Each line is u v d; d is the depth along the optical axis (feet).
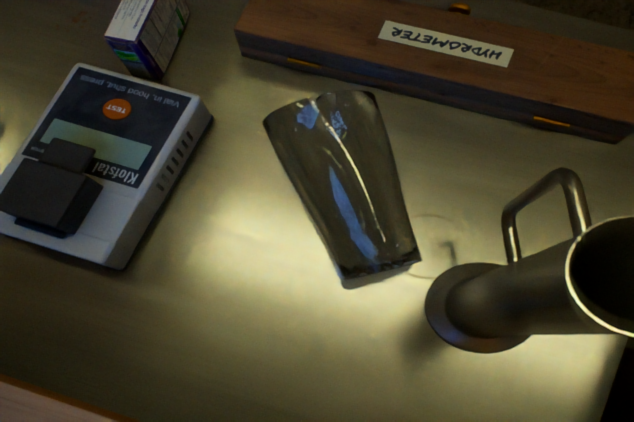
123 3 1.615
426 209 1.679
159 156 1.546
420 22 1.661
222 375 1.565
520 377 1.547
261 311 1.609
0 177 1.541
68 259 1.661
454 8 1.705
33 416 1.067
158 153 1.547
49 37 1.861
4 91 1.812
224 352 1.581
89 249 1.481
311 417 1.531
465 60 1.625
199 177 1.720
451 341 1.565
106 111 1.577
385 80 1.723
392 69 1.645
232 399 1.548
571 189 0.954
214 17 1.868
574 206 0.946
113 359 1.583
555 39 1.637
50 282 1.644
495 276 1.172
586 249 1.022
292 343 1.584
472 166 1.711
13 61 1.840
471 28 1.653
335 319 1.599
